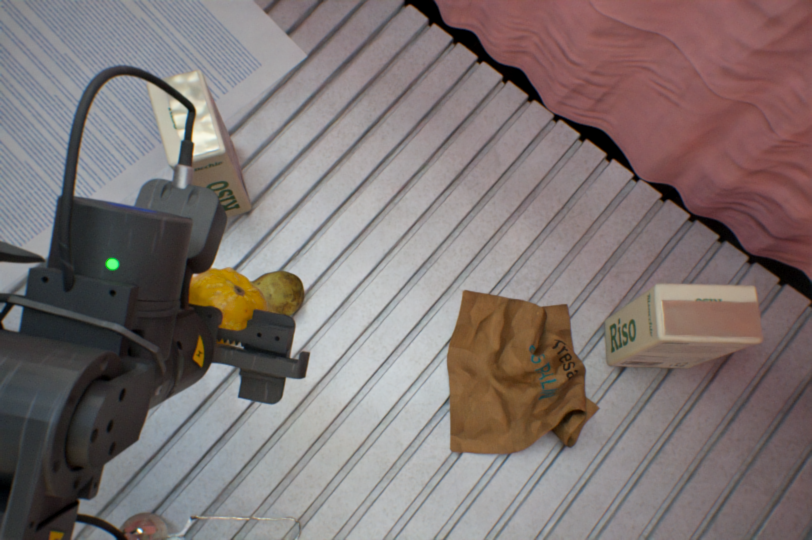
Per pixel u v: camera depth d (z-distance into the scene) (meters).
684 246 0.884
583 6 0.755
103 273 0.336
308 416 0.813
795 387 0.845
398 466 0.815
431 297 0.855
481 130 0.915
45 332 0.331
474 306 0.824
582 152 0.912
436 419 0.830
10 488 0.300
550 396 0.795
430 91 0.926
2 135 0.886
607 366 0.842
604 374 0.839
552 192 0.896
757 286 0.875
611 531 0.795
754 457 0.830
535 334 0.793
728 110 0.735
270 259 0.860
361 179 0.891
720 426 0.841
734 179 0.798
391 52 0.938
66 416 0.277
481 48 1.296
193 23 0.936
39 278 0.329
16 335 0.298
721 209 0.868
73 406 0.281
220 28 0.936
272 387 0.479
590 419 0.825
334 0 0.954
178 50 0.926
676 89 0.765
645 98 0.817
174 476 0.792
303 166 0.892
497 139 0.926
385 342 0.839
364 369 0.830
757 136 0.733
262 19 0.942
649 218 0.905
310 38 0.939
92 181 0.876
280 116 0.909
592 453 0.816
